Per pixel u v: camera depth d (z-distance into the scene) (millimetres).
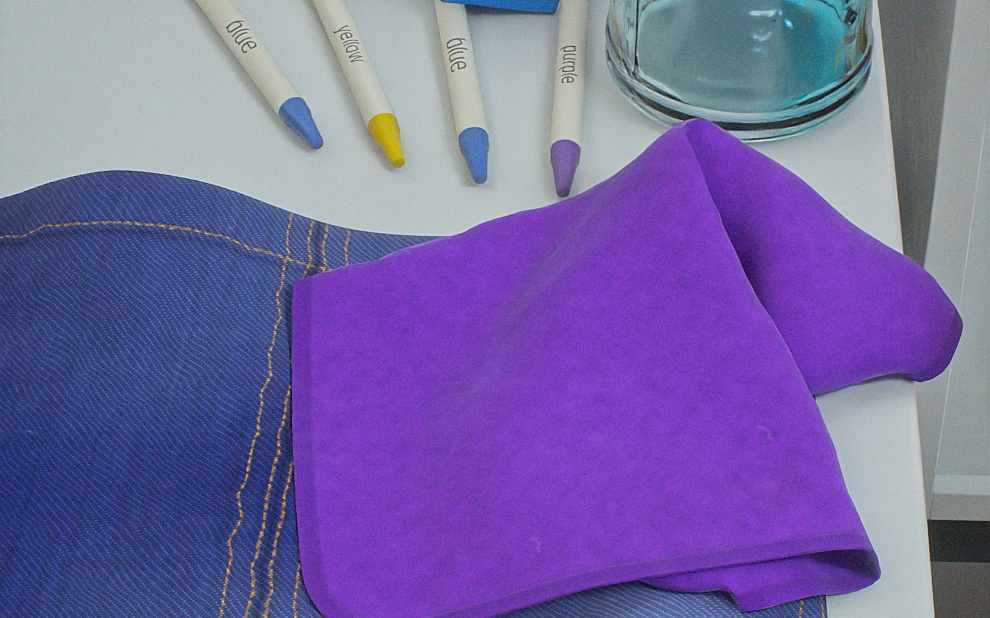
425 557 564
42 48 727
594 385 590
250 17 736
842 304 602
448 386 607
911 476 589
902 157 1136
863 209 664
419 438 594
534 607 555
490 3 727
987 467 1131
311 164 683
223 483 582
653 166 620
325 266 642
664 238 606
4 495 585
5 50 727
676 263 602
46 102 707
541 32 728
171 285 622
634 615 545
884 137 688
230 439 593
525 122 695
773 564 552
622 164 681
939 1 1003
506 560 555
